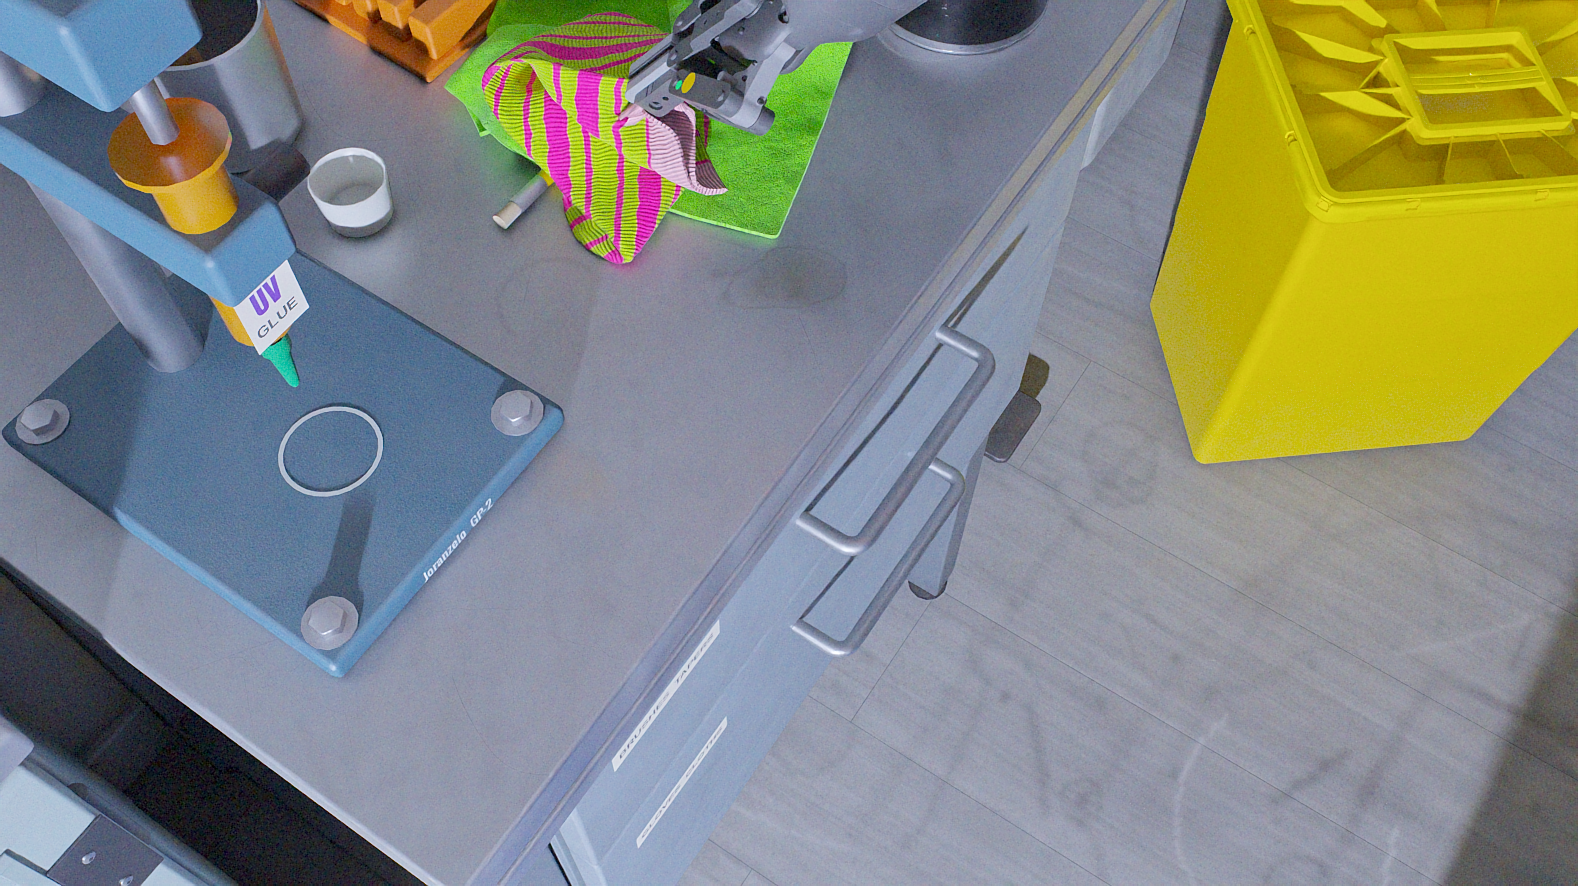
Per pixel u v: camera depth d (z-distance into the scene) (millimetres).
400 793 551
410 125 727
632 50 690
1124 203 1819
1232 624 1524
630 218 679
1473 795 1432
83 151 482
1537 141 1257
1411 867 1394
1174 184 1836
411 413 623
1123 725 1465
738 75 597
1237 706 1477
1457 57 1326
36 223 691
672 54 635
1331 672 1498
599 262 683
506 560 603
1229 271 1440
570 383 648
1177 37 1973
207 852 1385
